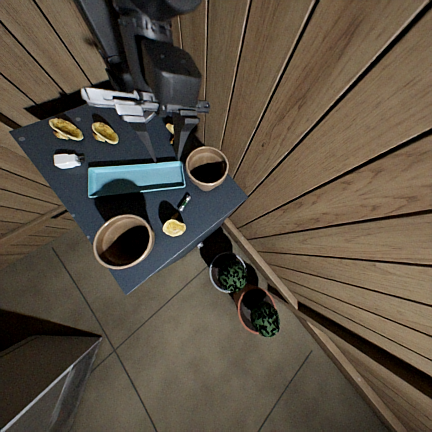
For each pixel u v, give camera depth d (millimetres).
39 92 611
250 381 1166
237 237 1008
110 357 1117
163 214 423
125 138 471
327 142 261
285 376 1198
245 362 1190
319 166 297
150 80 142
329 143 260
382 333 482
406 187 223
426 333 365
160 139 484
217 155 395
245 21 257
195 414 1091
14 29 495
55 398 834
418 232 246
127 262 312
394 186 231
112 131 461
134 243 389
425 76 164
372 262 343
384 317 433
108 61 342
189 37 366
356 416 1192
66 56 585
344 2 175
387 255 307
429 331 350
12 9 474
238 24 266
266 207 546
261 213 605
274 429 1119
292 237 533
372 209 273
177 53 146
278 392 1170
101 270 1244
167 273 1287
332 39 194
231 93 363
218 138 519
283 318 1295
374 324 484
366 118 210
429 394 443
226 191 462
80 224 394
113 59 341
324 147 269
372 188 253
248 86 314
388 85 182
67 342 1051
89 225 396
